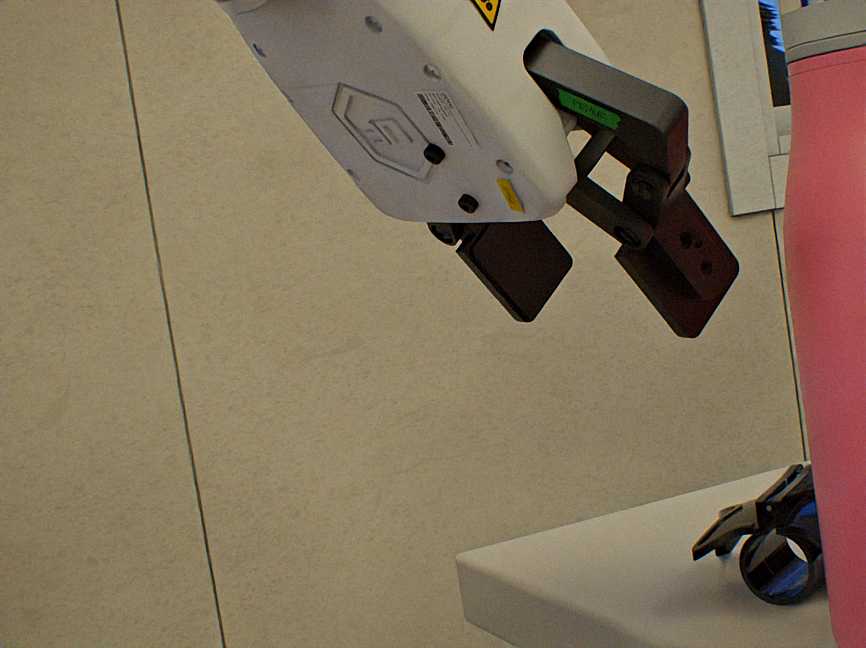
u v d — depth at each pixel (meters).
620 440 1.386
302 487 1.256
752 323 1.448
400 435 1.293
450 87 0.370
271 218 1.243
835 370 0.412
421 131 0.395
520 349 1.342
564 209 1.360
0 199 1.151
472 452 1.322
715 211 1.429
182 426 1.213
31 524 1.162
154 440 1.203
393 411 1.290
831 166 0.407
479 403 1.325
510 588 0.605
